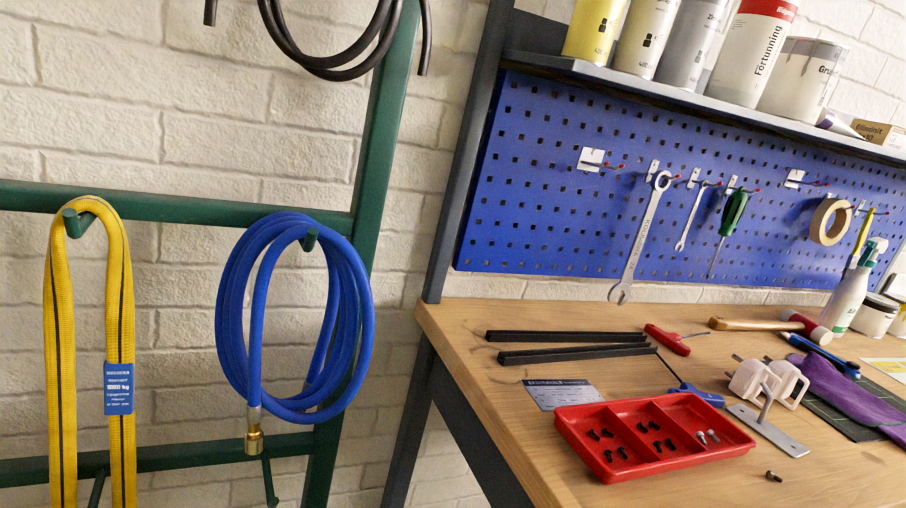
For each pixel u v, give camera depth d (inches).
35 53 23.55
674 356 37.16
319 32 27.62
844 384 37.14
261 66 27.25
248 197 29.83
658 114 36.34
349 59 22.68
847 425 33.18
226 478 37.62
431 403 42.27
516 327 35.67
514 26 30.91
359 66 23.17
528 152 33.60
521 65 32.81
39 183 22.54
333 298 26.99
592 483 22.98
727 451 26.03
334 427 33.36
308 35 27.48
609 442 25.83
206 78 26.53
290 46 22.36
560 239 37.75
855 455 30.26
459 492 48.50
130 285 23.43
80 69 24.41
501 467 28.27
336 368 27.03
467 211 34.27
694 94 27.94
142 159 26.97
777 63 34.10
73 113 25.02
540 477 22.70
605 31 26.65
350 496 43.23
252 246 24.02
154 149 26.98
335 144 30.44
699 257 44.58
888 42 44.88
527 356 31.00
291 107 28.66
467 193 35.24
